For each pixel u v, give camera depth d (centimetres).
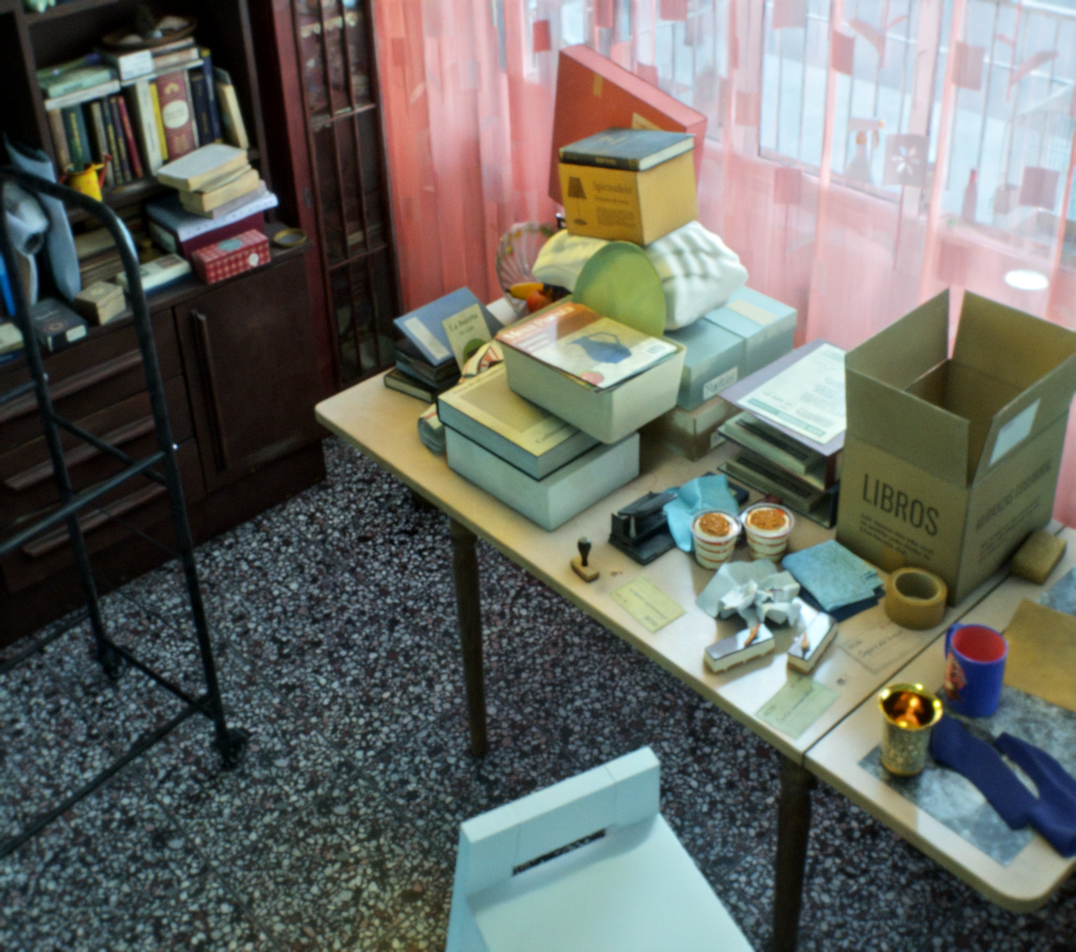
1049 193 249.4
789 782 230.7
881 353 242.9
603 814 135.1
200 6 377.7
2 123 354.2
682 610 239.2
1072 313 244.9
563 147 281.0
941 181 262.9
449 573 379.1
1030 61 240.0
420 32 381.8
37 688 347.9
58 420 307.7
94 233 365.8
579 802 132.8
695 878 131.9
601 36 357.9
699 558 248.5
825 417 258.4
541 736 326.4
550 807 131.6
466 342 296.1
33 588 361.3
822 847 295.3
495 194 373.4
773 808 304.9
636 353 256.5
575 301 279.3
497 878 132.2
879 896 284.1
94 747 329.9
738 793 309.0
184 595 376.3
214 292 365.0
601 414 252.5
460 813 307.9
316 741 328.4
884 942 274.8
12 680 350.8
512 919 128.9
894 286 282.0
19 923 288.1
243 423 386.2
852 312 284.9
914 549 238.0
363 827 305.8
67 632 365.5
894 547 241.5
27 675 352.1
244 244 364.2
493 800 310.6
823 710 217.6
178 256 365.0
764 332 280.3
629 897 130.4
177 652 357.0
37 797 317.3
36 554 350.4
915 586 238.4
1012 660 225.0
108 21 364.5
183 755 326.4
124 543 376.4
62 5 329.2
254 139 380.0
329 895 290.8
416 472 278.2
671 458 278.2
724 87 298.8
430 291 417.5
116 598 376.5
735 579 244.5
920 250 275.6
